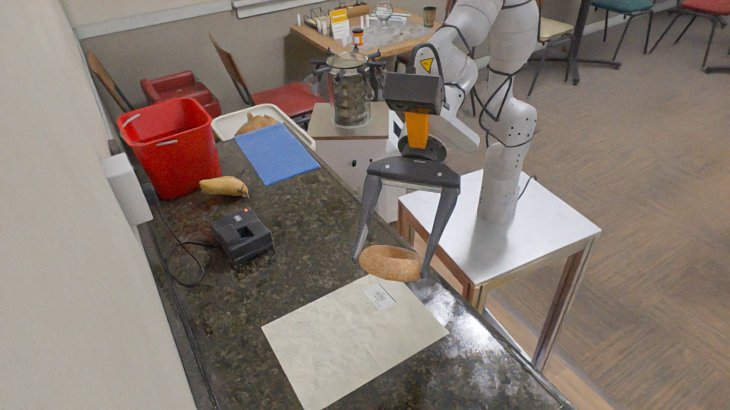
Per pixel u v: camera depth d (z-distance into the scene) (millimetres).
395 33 2632
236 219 1062
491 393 754
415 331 854
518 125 1000
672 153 2882
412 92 522
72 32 2195
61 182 366
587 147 2976
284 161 1325
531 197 1274
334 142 2081
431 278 955
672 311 1949
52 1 1503
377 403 748
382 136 2045
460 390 760
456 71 702
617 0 3869
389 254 595
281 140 1420
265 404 755
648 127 3141
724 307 1954
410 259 569
